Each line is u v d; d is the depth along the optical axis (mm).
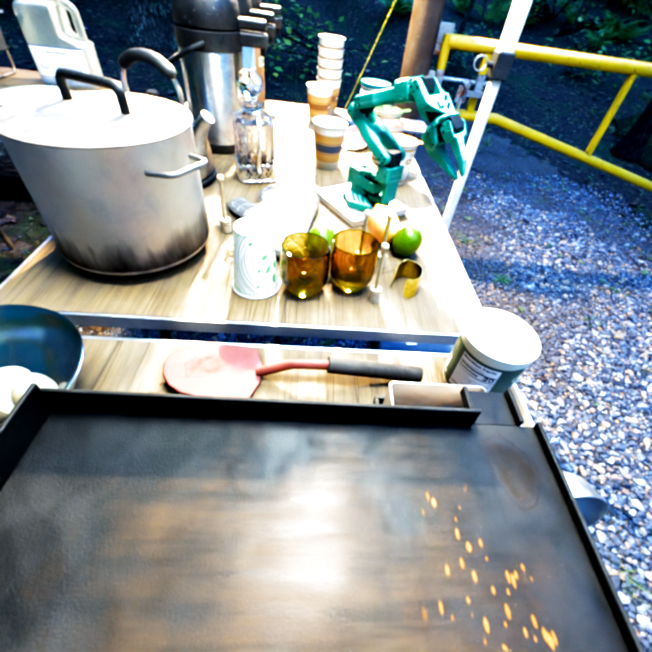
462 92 1456
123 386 440
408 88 608
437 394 399
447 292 650
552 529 260
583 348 1697
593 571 244
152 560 220
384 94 641
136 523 233
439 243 769
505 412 329
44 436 265
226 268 626
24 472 247
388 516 253
